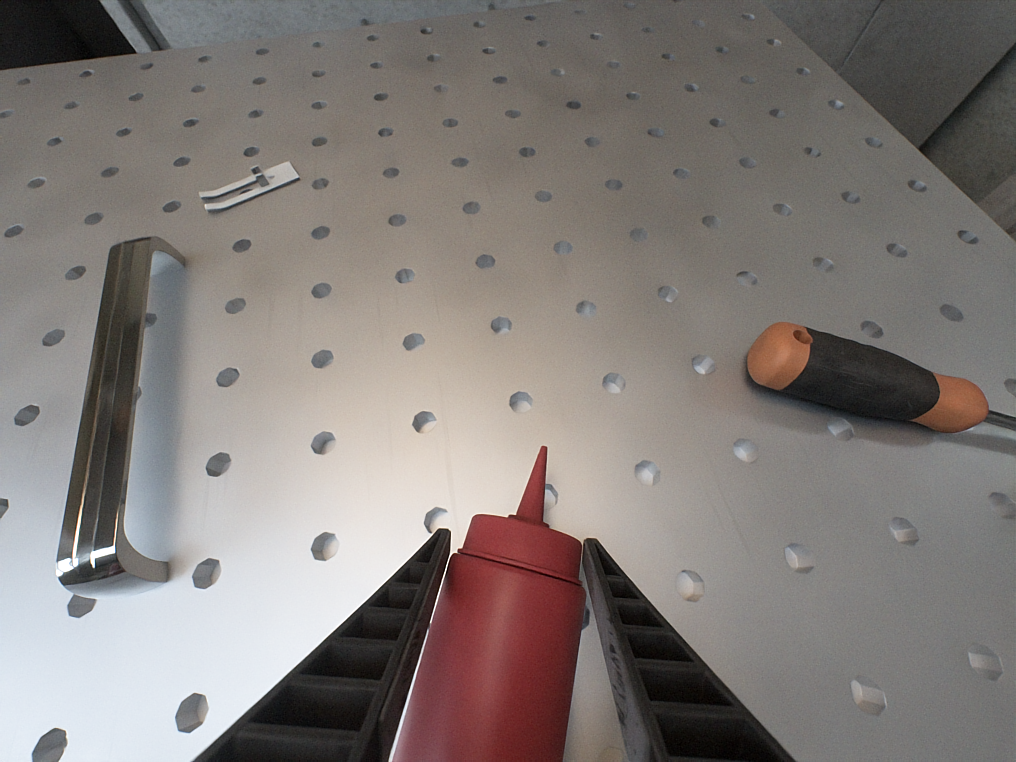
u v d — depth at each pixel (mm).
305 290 253
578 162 305
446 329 239
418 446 207
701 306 244
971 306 241
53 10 787
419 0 509
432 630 138
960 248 261
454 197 289
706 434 208
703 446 205
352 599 176
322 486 198
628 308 244
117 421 184
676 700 99
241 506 195
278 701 86
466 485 198
